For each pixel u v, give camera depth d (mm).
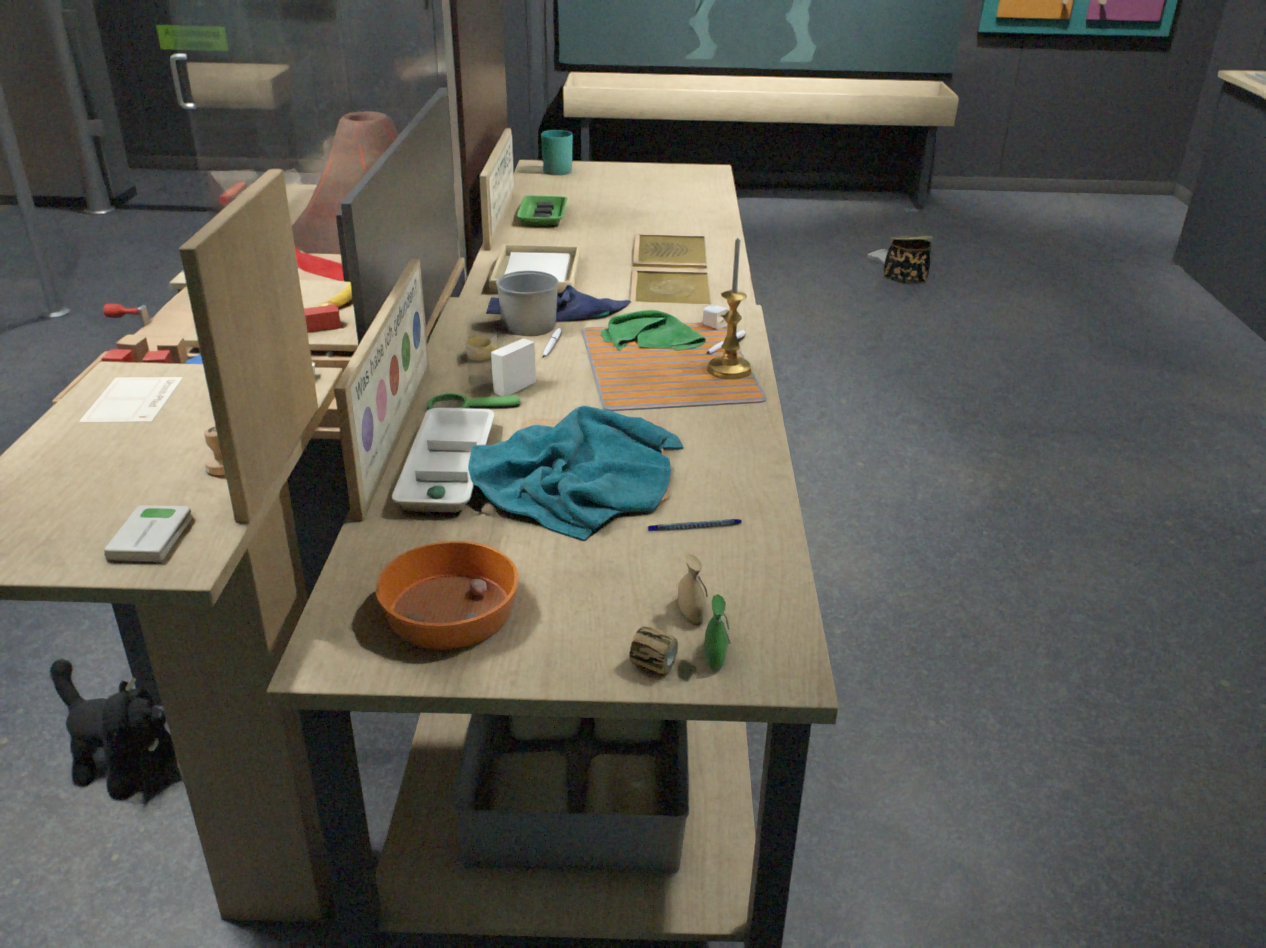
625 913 1673
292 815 1762
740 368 2131
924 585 2780
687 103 5255
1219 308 4449
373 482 1725
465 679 1372
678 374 2136
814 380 3794
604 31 5444
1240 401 3721
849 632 2612
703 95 5235
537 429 1864
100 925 1885
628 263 2818
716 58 5499
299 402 1570
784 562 1604
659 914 1672
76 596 1276
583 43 5475
